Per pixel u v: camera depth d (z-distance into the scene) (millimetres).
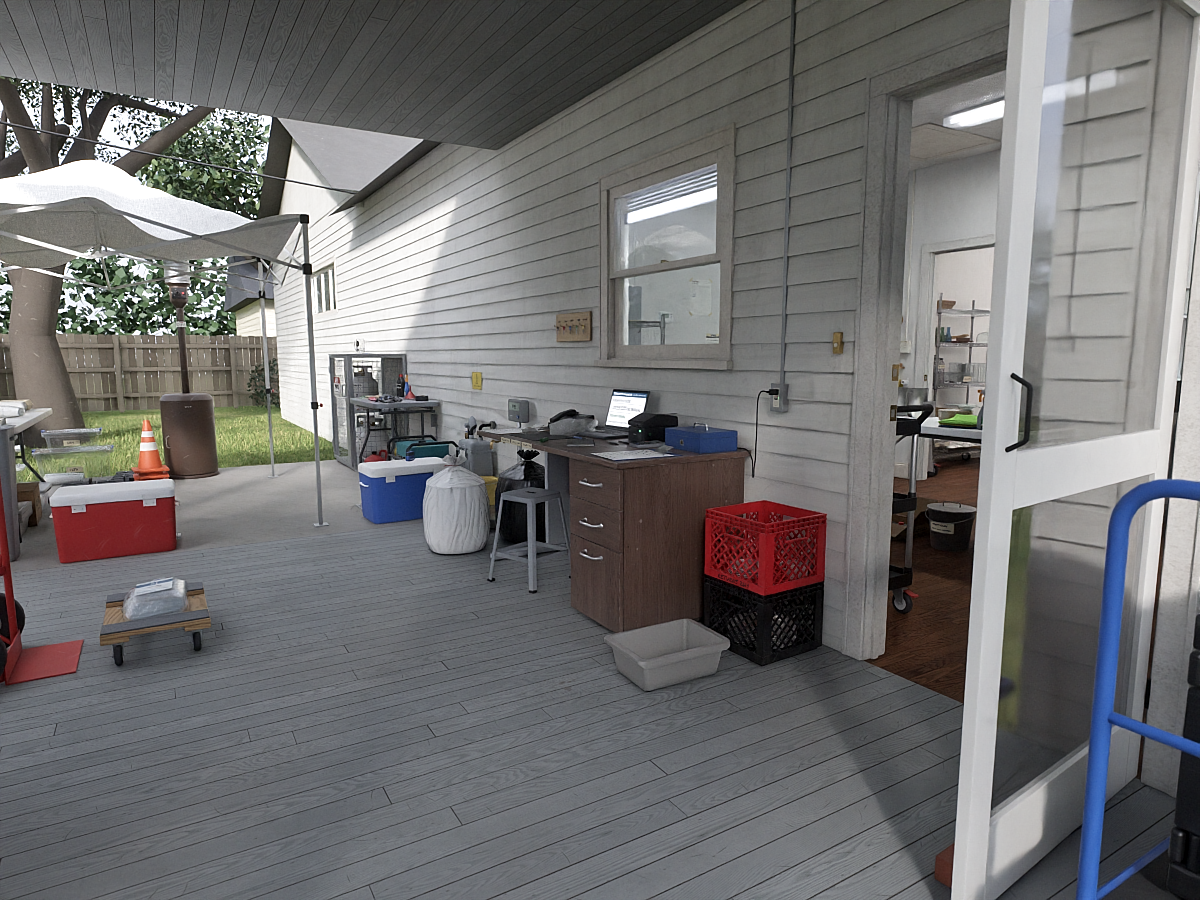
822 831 1794
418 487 5174
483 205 5564
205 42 3451
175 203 4931
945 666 2738
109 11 3137
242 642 2983
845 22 2654
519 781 2007
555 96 4185
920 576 3843
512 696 2506
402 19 3219
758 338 3138
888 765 2081
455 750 2165
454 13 3164
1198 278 1807
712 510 2894
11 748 2182
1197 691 1223
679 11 3150
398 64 3718
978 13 2234
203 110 11349
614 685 2587
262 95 4157
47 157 9744
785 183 2949
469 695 2514
